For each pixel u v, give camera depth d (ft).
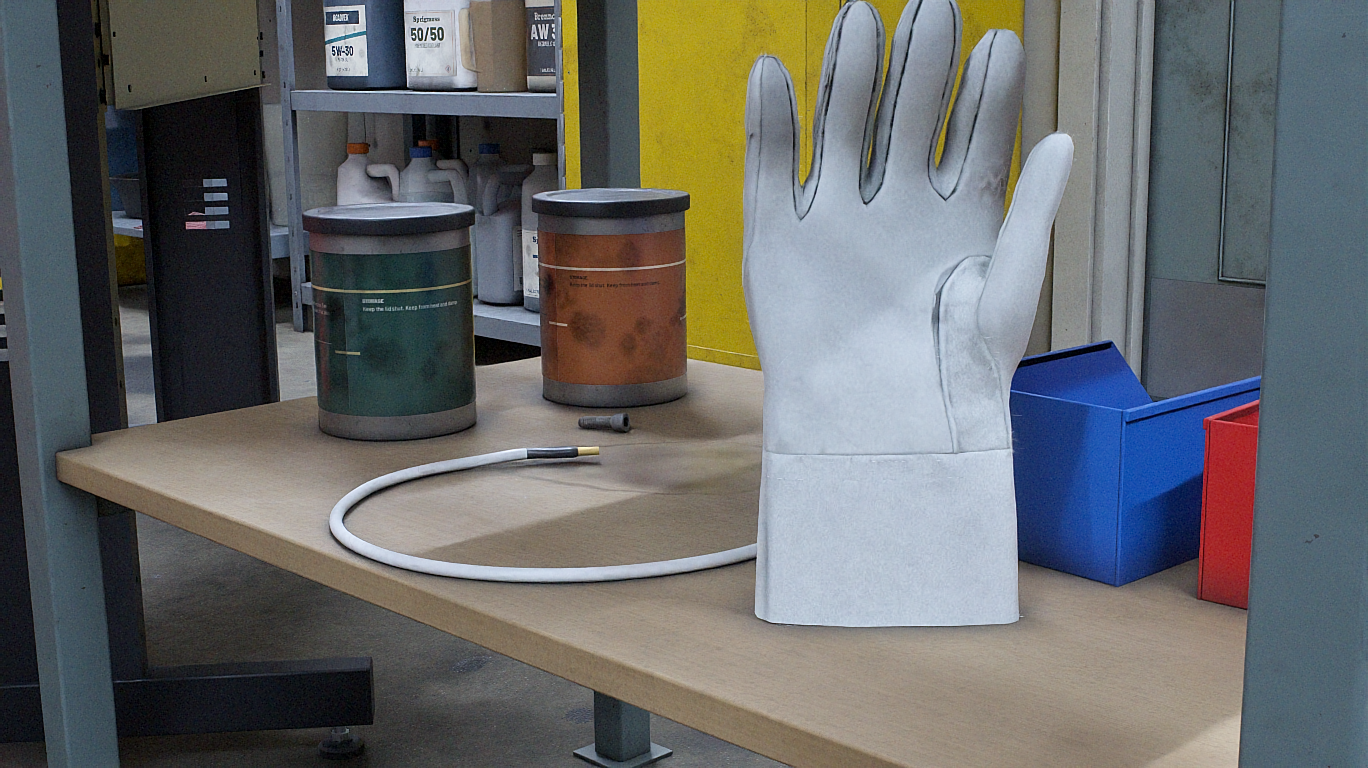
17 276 3.334
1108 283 8.816
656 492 3.053
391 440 3.467
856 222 2.257
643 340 3.739
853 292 2.273
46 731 3.577
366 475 3.199
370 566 2.639
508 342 11.308
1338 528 1.454
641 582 2.546
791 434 2.293
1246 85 8.422
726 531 2.805
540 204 3.734
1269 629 1.514
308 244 12.057
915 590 2.328
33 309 3.338
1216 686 2.106
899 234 2.275
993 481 2.309
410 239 3.398
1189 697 2.072
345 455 3.357
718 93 8.434
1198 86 8.609
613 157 4.338
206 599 6.113
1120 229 8.827
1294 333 1.456
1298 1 1.409
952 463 2.298
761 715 2.051
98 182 4.358
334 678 4.683
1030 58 8.897
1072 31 8.633
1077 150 8.718
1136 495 2.489
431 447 3.415
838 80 2.161
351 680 4.689
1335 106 1.400
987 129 2.244
